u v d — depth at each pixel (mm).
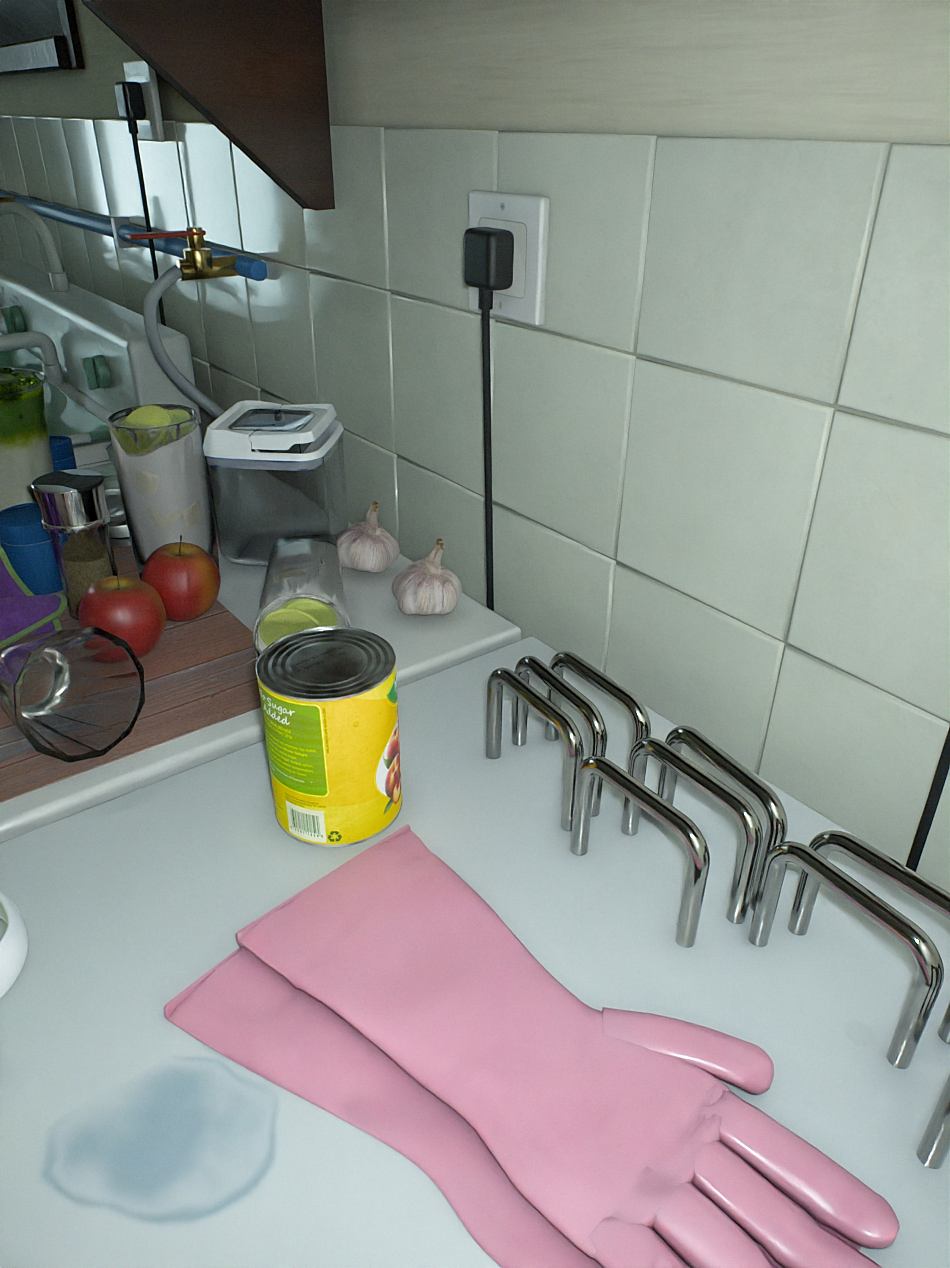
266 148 774
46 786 555
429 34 678
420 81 702
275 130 773
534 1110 361
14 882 485
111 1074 389
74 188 1428
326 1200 345
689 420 584
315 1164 357
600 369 634
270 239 962
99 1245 331
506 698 643
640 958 446
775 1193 338
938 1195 349
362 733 479
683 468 601
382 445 905
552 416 689
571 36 574
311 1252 329
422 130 710
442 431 813
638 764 495
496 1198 343
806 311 496
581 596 726
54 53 1269
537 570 762
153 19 686
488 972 418
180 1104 377
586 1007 405
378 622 737
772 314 514
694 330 560
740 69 490
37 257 1724
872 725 543
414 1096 381
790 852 414
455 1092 373
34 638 708
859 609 526
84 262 1501
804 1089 386
